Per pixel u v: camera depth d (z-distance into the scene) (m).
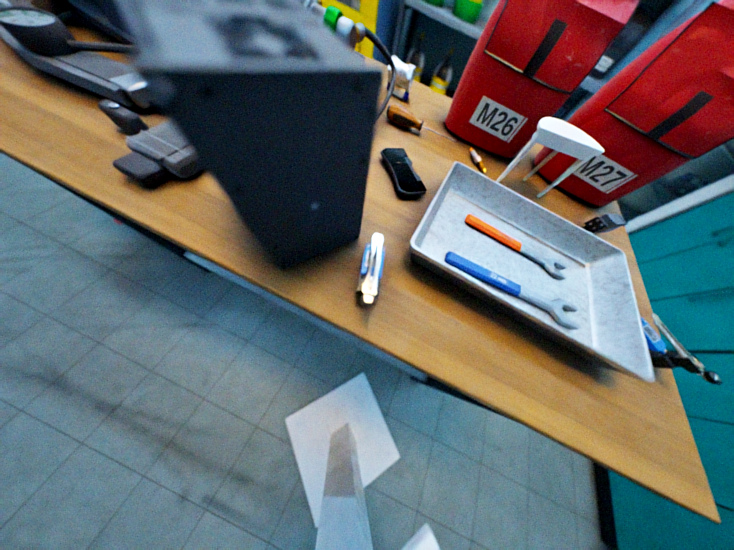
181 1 0.088
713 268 0.921
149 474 0.690
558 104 0.339
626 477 0.218
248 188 0.119
